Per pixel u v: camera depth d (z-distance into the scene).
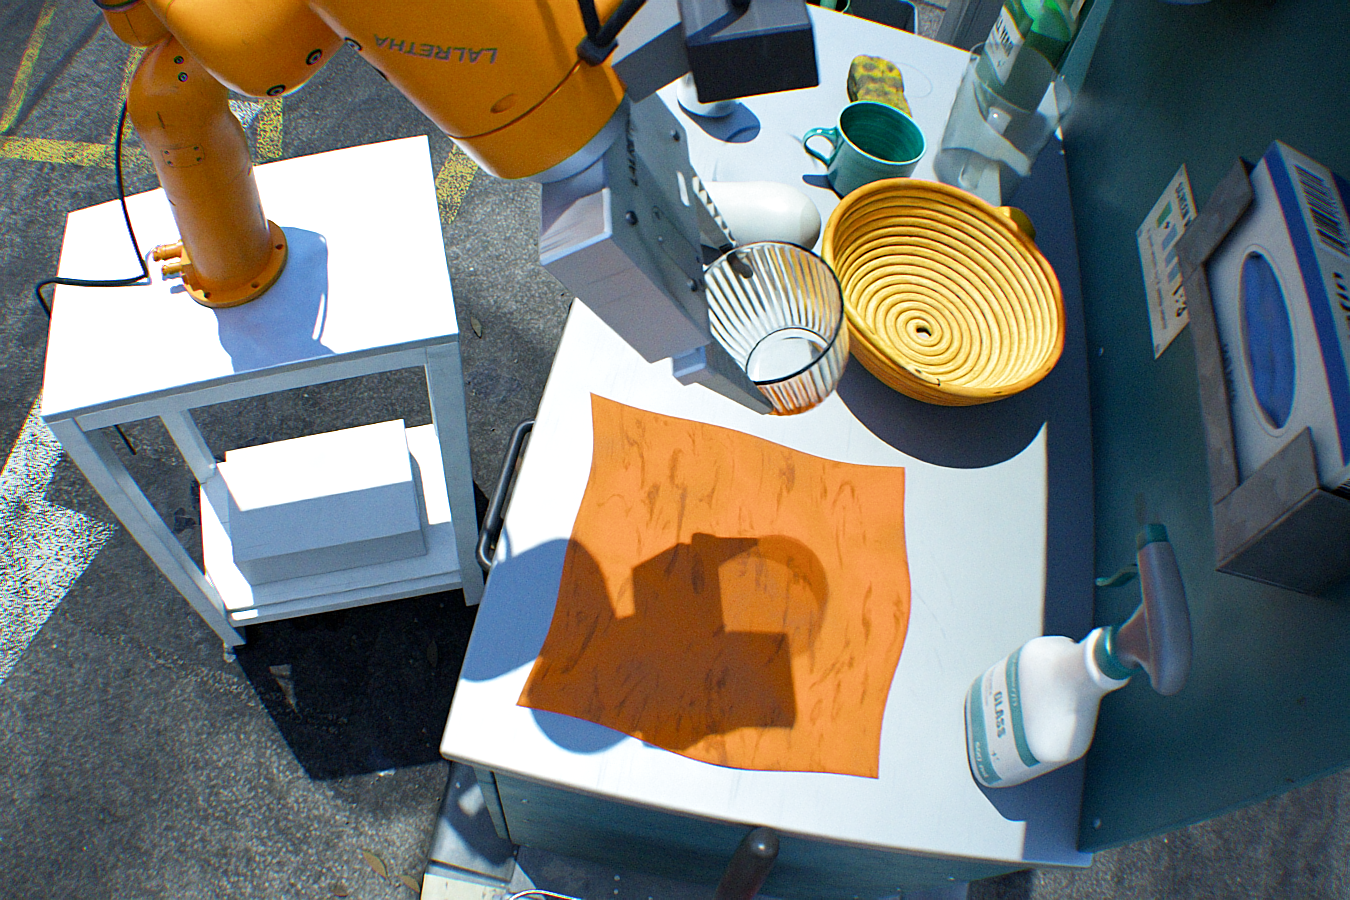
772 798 0.649
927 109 1.016
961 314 0.865
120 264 0.940
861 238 0.844
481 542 0.797
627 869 1.252
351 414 1.791
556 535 0.723
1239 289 0.482
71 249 0.942
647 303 0.390
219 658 1.534
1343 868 1.548
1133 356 0.767
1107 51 0.906
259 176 1.017
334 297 0.949
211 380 0.890
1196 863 1.548
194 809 1.404
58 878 1.288
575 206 0.365
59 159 2.028
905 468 0.785
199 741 1.462
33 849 1.301
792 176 0.930
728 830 0.754
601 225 0.354
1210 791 0.497
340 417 1.785
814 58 0.320
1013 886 1.511
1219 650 0.537
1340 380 0.368
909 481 0.782
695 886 1.330
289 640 1.570
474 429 1.808
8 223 1.917
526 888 1.299
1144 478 0.706
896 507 0.767
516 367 1.883
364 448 1.483
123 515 1.060
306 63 0.347
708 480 0.759
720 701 0.677
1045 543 0.771
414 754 1.514
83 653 1.492
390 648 1.593
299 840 1.414
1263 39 0.565
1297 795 1.630
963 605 0.735
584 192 0.366
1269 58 0.557
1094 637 0.539
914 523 0.764
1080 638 0.733
